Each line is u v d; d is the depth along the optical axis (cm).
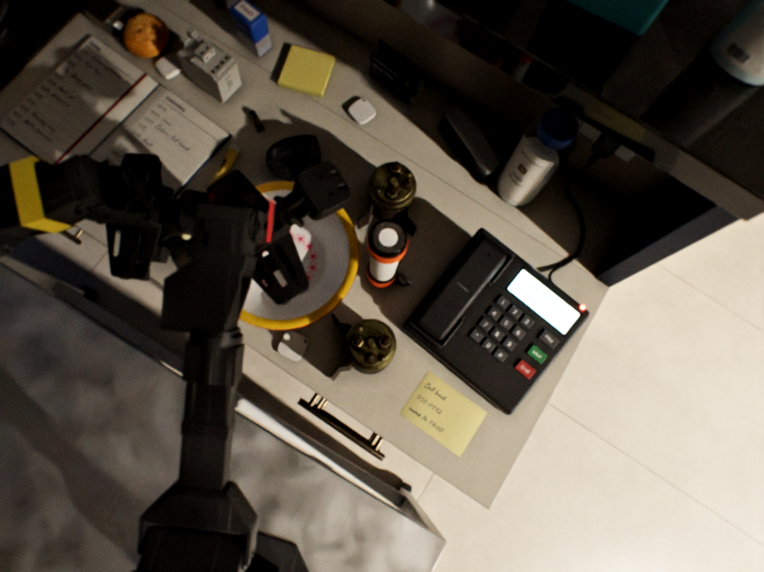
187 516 42.9
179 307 41.1
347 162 78.1
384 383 70.6
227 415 42.8
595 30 48.0
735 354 154.9
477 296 69.6
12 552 77.1
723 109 46.9
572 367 150.6
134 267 57.0
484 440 69.6
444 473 68.3
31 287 86.9
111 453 81.4
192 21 82.4
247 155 77.3
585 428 146.5
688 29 48.8
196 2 83.3
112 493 80.0
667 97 46.8
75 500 79.4
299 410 142.6
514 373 68.5
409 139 79.7
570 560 137.7
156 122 76.7
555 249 77.0
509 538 138.1
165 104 77.5
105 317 124.7
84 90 77.2
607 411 148.1
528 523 139.3
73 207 46.2
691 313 157.1
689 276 160.0
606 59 47.3
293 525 80.7
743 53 45.2
